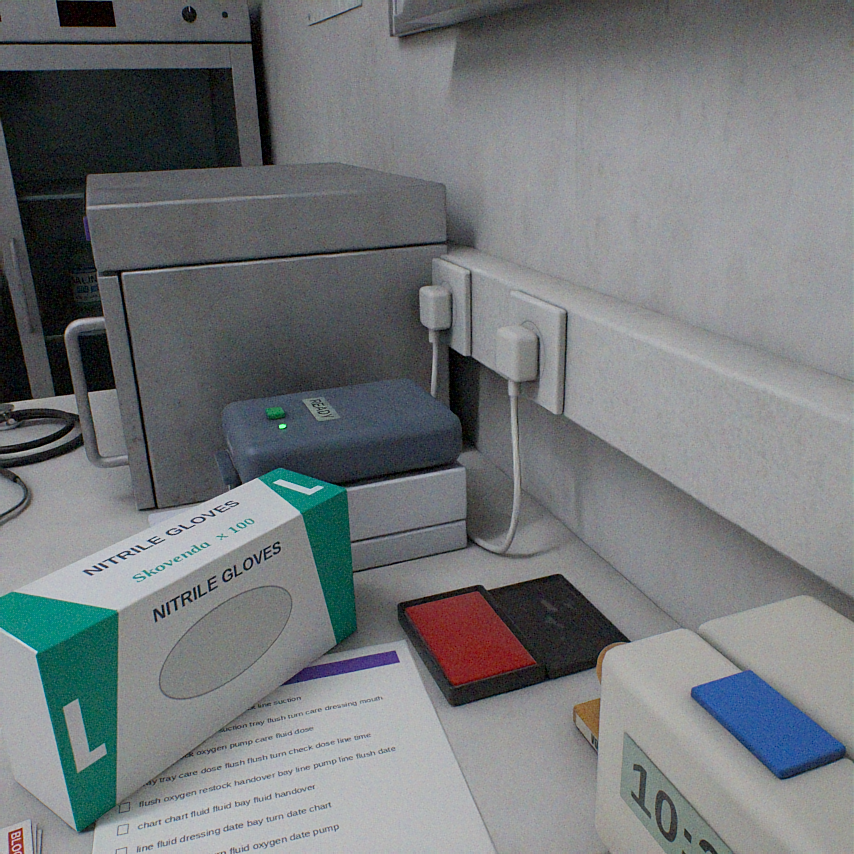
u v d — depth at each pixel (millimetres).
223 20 1668
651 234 598
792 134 464
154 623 476
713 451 492
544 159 725
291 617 571
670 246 580
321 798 483
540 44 702
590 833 455
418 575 709
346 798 482
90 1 1577
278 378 837
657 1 554
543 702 556
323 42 1319
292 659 580
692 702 329
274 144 1795
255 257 791
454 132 896
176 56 1659
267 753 518
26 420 1095
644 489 657
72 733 446
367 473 689
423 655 593
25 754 475
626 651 362
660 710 330
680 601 634
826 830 269
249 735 533
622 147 615
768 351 507
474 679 559
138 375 787
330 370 854
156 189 853
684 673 347
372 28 1092
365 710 552
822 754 295
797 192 467
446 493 721
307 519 565
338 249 816
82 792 459
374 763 508
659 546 649
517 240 796
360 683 578
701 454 503
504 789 486
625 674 352
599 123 638
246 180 930
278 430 679
